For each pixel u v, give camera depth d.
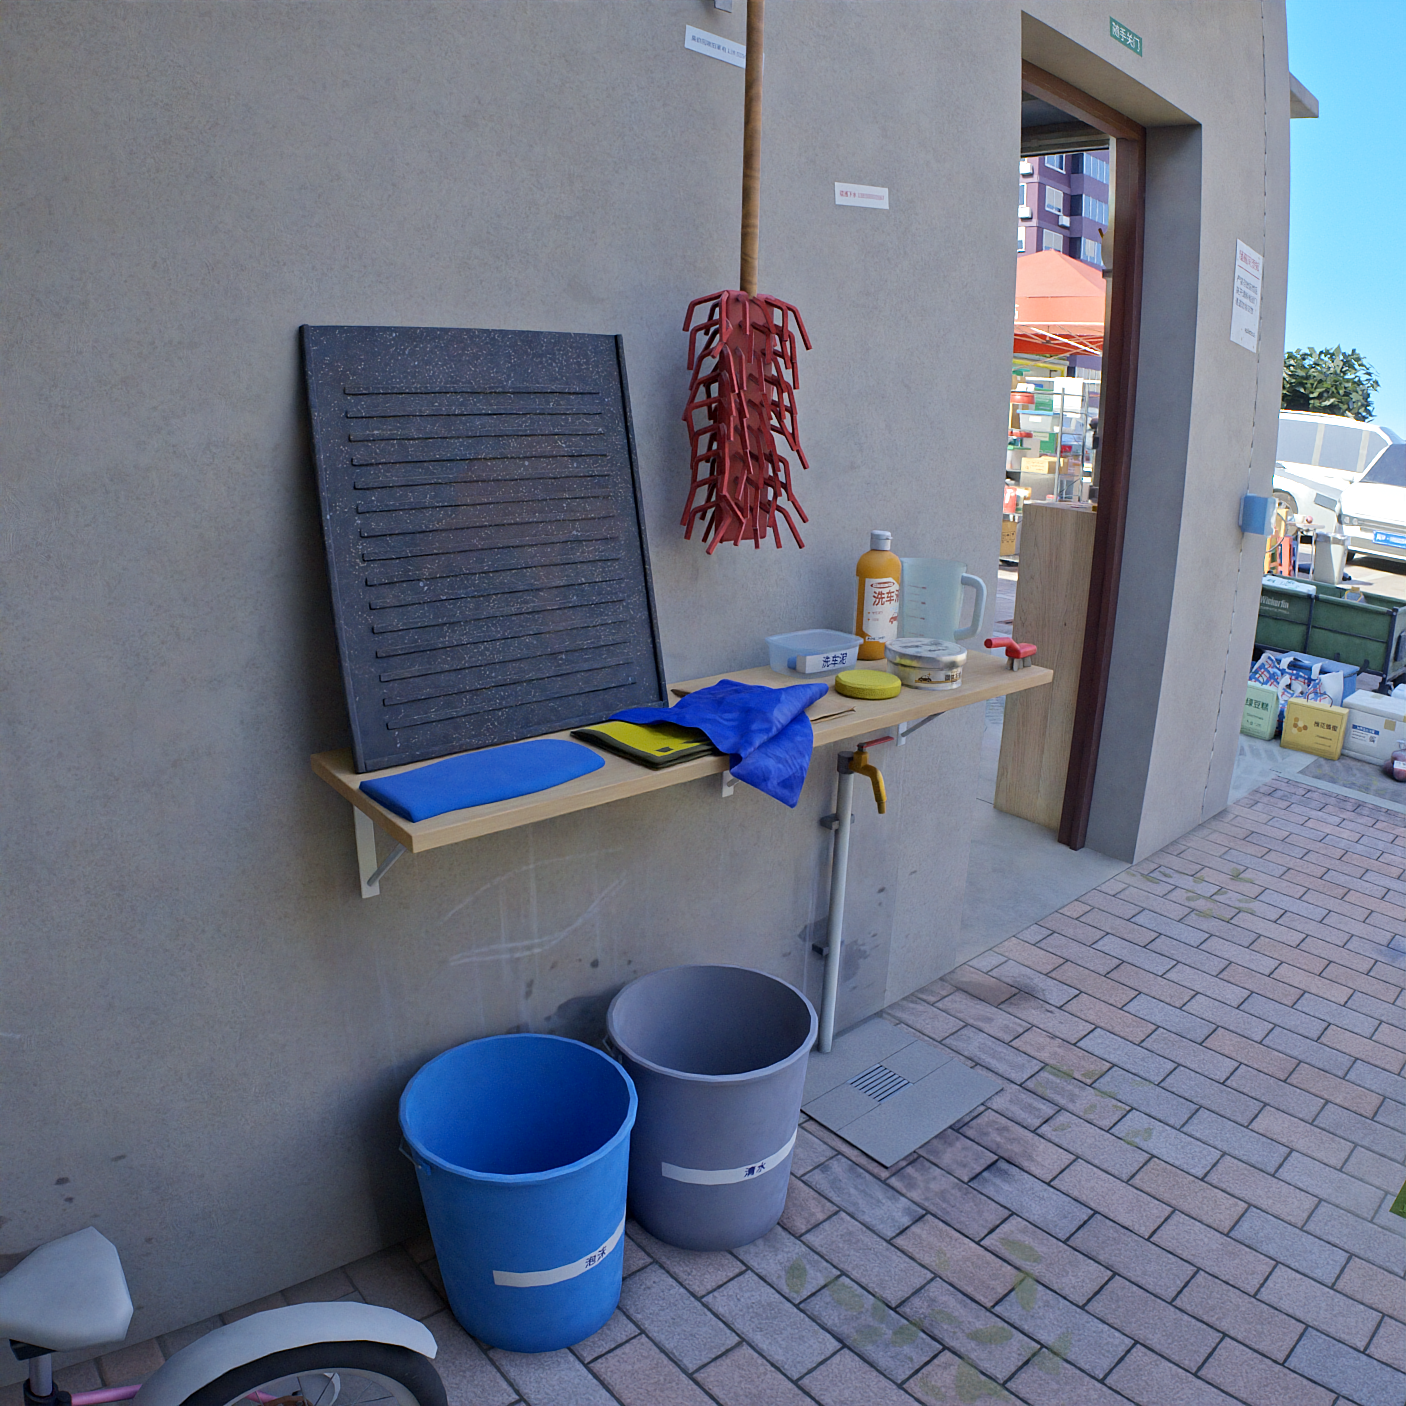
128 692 1.029
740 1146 1.394
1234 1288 1.332
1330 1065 1.867
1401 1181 1.508
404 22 1.019
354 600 1.106
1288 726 3.901
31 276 0.850
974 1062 1.945
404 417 1.136
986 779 3.499
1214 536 2.714
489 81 1.109
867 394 1.662
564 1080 1.425
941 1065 1.927
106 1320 0.689
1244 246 2.509
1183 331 2.427
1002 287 1.833
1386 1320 1.215
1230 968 2.267
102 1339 0.686
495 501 1.211
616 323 1.321
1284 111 2.573
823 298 1.548
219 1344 0.821
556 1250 1.198
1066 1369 1.222
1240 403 2.667
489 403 1.206
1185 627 2.704
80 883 1.034
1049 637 2.976
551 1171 1.148
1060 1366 1.228
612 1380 1.221
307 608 1.146
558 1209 1.175
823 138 1.466
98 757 1.021
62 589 0.956
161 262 0.935
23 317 0.857
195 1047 1.166
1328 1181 1.537
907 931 2.121
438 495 1.167
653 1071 1.355
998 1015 2.106
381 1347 0.923
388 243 1.093
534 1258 1.191
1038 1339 1.279
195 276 0.963
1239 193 2.440
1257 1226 1.455
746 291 1.326
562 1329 1.256
